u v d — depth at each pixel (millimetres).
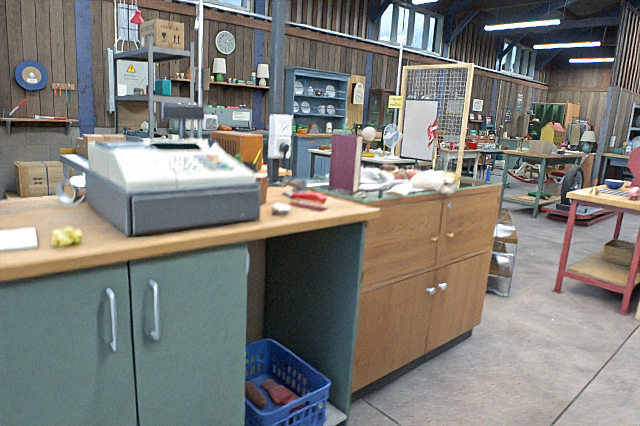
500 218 3657
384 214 1694
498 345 2424
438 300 2112
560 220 5822
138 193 967
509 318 2774
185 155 1189
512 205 6749
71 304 879
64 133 5302
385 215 1699
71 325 887
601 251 3717
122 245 925
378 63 8695
